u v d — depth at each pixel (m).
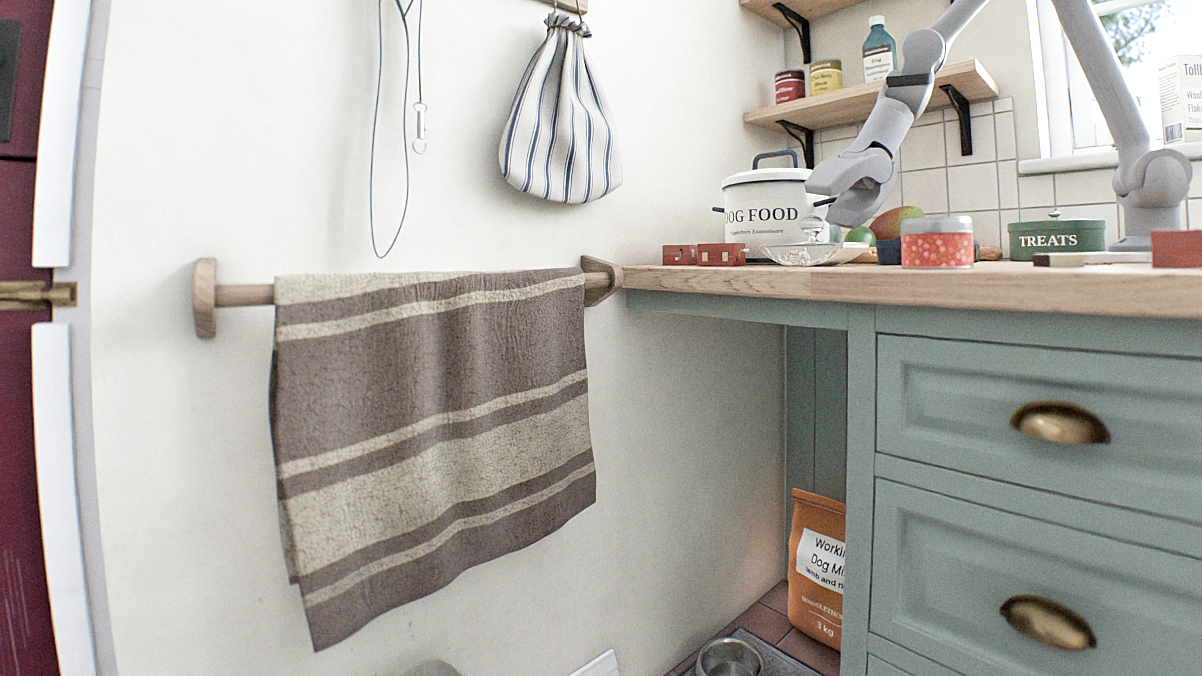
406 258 0.660
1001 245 0.968
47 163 0.419
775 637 1.062
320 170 0.588
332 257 0.595
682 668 0.977
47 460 0.406
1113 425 0.415
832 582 1.016
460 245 0.715
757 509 1.205
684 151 1.062
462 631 0.677
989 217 0.984
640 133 0.975
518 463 0.663
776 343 1.283
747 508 1.176
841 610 0.992
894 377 0.569
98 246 0.434
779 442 1.281
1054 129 1.045
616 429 0.904
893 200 1.134
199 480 0.482
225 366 0.508
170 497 0.461
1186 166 0.549
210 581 0.478
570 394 0.734
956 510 0.510
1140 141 0.597
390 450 0.547
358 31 0.621
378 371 0.545
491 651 0.705
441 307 0.606
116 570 0.422
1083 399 0.437
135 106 0.458
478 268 0.734
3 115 0.402
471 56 0.735
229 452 0.504
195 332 0.490
